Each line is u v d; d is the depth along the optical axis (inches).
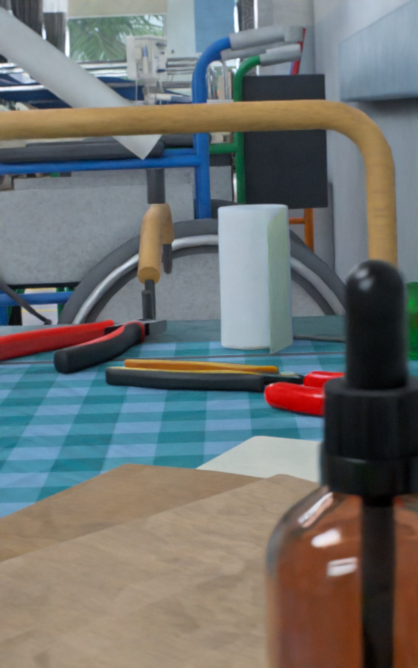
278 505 21.73
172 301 91.53
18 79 398.65
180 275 91.24
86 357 34.48
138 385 32.11
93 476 24.40
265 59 118.46
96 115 44.44
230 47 90.49
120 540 20.15
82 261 92.92
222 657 15.69
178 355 36.33
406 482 9.58
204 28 659.84
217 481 23.33
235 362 35.03
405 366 9.72
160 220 60.87
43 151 90.78
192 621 16.86
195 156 91.72
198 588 18.04
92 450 26.31
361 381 9.67
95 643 16.24
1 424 28.82
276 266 35.91
